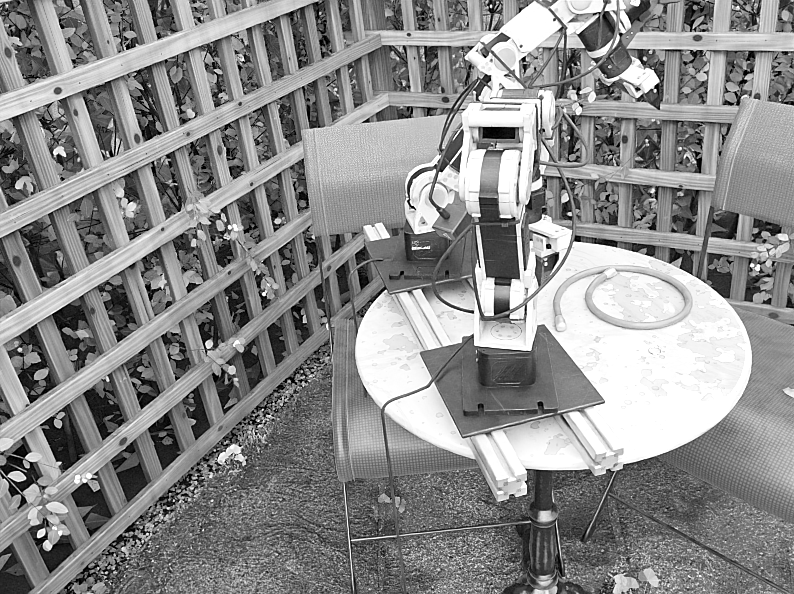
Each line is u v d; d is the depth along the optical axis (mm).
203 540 1962
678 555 1799
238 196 2088
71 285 1682
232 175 2540
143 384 2385
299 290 2393
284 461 2181
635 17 1307
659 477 2009
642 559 1798
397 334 1335
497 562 1826
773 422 1417
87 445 1821
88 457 1805
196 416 2381
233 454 2145
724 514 1889
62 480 1747
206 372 2093
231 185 2060
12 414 1647
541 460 1054
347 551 1893
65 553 1961
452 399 1101
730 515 1885
